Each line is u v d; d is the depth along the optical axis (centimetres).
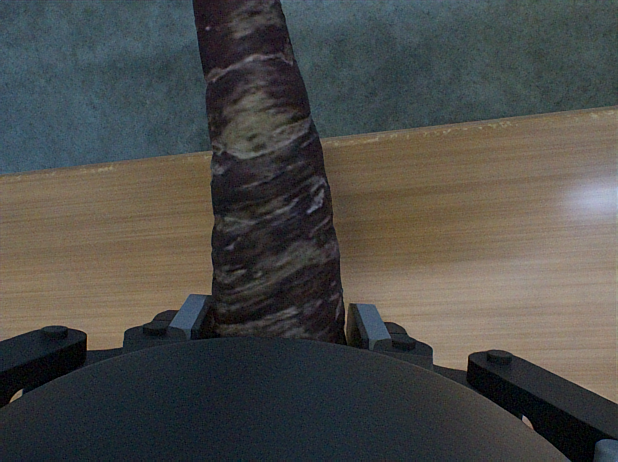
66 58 124.2
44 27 124.2
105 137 125.0
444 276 26.1
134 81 121.6
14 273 31.1
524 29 103.9
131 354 5.4
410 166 25.7
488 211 25.3
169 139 121.8
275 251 16.0
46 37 124.5
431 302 26.5
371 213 26.4
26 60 126.3
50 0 123.0
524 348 25.9
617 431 10.7
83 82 124.2
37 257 30.7
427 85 108.9
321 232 16.6
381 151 25.9
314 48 112.5
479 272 25.8
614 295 24.7
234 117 16.2
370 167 26.1
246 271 16.1
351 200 26.5
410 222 26.1
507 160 24.8
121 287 29.8
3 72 128.0
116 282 29.9
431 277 26.3
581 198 24.4
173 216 28.6
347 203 26.6
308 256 16.2
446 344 26.6
